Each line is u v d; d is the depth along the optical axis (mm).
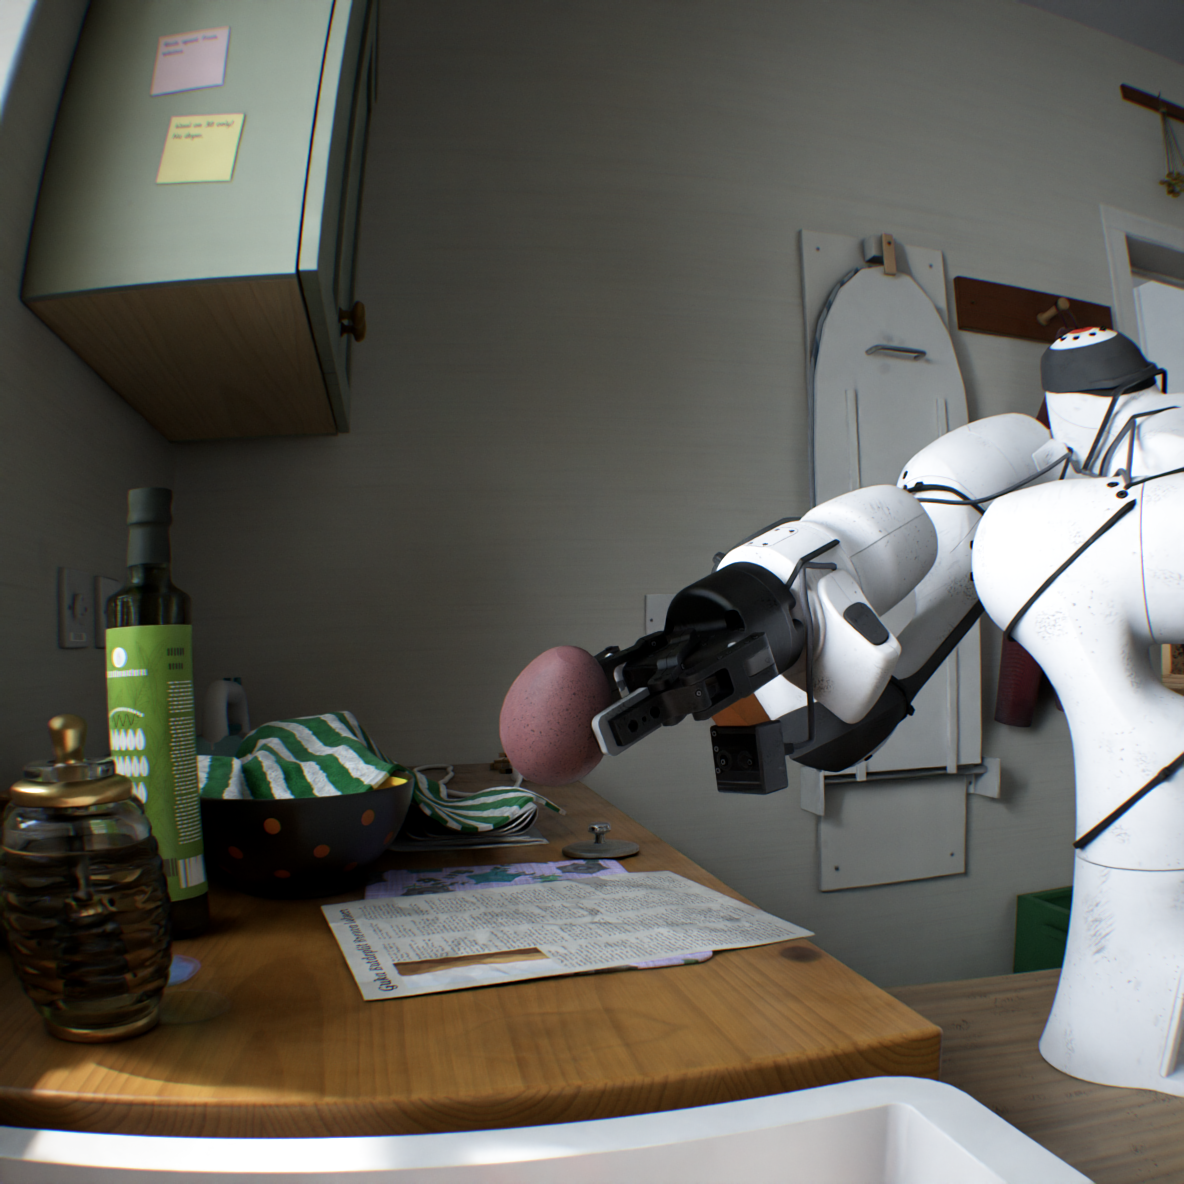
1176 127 2024
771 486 1741
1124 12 1847
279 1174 323
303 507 1522
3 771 739
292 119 783
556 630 1644
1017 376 1880
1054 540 596
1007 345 1873
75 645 942
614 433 1661
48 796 388
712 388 1707
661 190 1668
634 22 1639
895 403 1742
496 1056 427
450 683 1598
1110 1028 573
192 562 1473
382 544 1561
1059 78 1917
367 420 1545
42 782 396
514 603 1624
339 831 684
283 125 781
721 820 1732
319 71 786
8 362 716
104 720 1076
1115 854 581
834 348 1706
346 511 1542
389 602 1567
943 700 1782
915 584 705
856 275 1716
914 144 1809
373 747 991
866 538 659
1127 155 1972
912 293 1748
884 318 1733
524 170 1598
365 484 1549
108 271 743
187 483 1465
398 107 1529
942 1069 623
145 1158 314
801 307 1748
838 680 625
